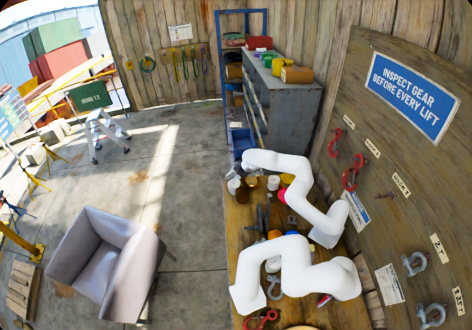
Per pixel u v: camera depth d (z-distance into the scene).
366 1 0.453
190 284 1.520
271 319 0.636
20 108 2.868
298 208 0.694
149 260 1.219
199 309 1.362
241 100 2.466
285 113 1.014
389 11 0.378
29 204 2.148
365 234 0.664
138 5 2.416
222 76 2.128
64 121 3.586
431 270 0.327
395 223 0.499
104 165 2.727
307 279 0.379
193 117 3.582
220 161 2.649
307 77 0.921
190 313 1.335
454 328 0.164
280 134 1.118
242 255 0.600
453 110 0.263
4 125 2.399
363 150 0.655
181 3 2.541
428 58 0.294
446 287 0.258
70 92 3.126
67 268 1.009
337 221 0.655
